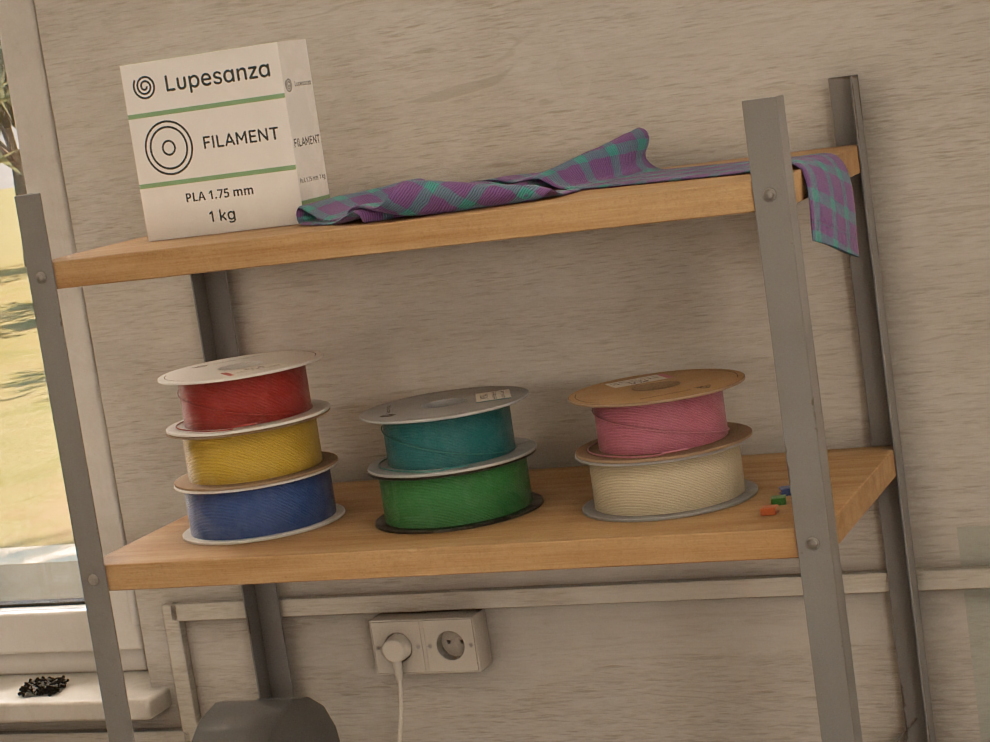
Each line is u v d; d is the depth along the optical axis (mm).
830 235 2244
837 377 2593
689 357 2655
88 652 3148
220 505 2540
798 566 2655
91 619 2537
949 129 2491
